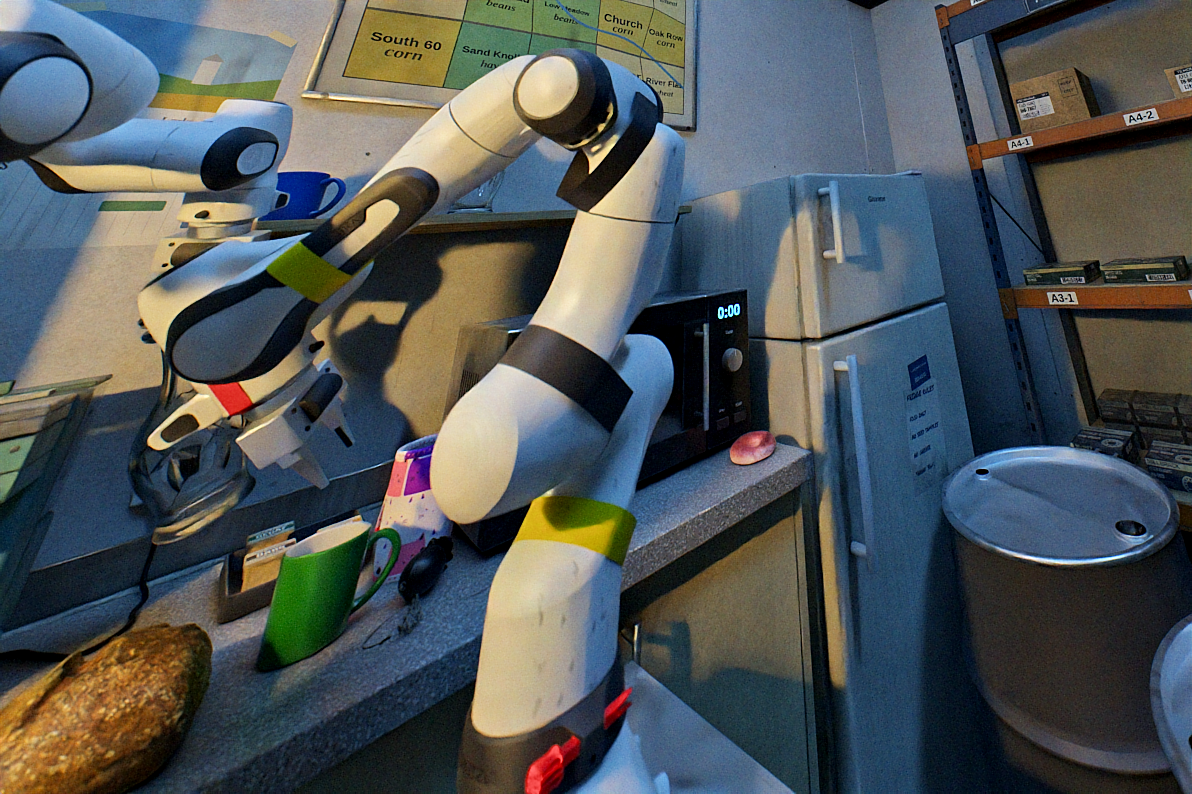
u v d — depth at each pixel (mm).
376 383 969
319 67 1062
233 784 418
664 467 877
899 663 908
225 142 645
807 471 897
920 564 1020
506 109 575
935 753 896
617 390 478
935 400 1228
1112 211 1783
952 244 2187
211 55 968
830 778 814
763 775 454
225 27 995
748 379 1050
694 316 1014
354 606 587
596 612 415
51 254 772
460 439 389
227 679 522
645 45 1680
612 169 515
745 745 715
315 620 550
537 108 504
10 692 541
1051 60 2067
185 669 455
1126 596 785
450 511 379
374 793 485
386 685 491
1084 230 1832
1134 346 1647
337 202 930
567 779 359
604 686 402
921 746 881
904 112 2541
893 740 849
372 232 507
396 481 703
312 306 487
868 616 897
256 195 719
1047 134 1528
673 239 1516
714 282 1338
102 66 462
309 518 848
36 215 775
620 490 470
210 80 955
